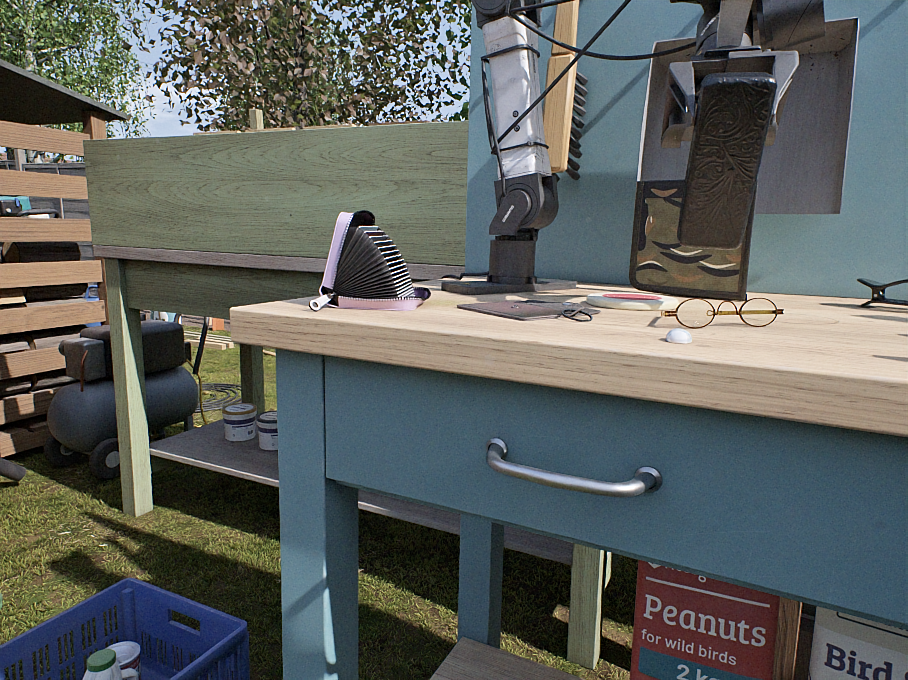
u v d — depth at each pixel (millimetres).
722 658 844
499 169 822
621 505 505
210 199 1656
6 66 2254
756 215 884
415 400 579
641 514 498
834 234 846
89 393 2272
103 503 2090
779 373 412
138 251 1811
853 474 429
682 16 888
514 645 1447
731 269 783
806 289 870
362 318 575
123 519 2003
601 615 1392
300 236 1541
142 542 1871
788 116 823
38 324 2487
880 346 492
